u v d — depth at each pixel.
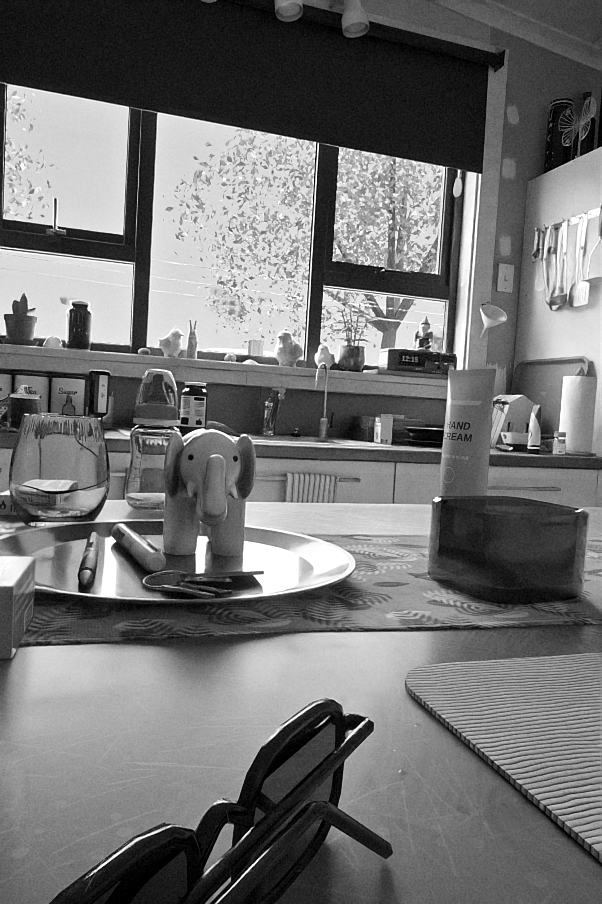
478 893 0.182
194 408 2.119
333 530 0.728
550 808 0.219
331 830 0.206
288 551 0.577
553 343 2.654
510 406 2.576
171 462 0.521
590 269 2.478
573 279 2.561
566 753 0.257
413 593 0.484
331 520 0.795
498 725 0.277
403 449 2.075
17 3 2.192
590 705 0.302
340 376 2.601
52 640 0.349
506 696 0.307
